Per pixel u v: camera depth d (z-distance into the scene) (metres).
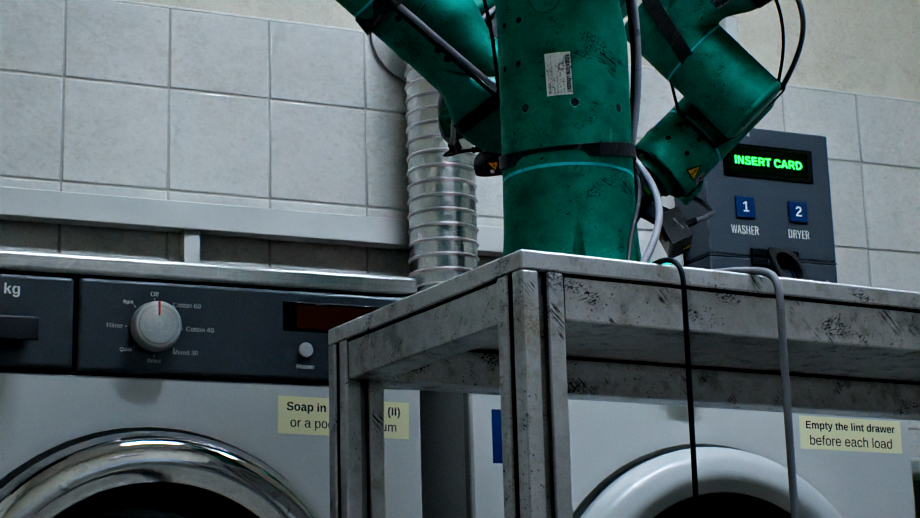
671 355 1.805
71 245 2.461
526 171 1.615
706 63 2.305
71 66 2.519
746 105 2.297
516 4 1.655
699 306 1.480
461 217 2.554
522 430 1.374
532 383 1.379
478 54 1.973
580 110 1.613
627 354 1.792
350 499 1.634
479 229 2.685
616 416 2.035
